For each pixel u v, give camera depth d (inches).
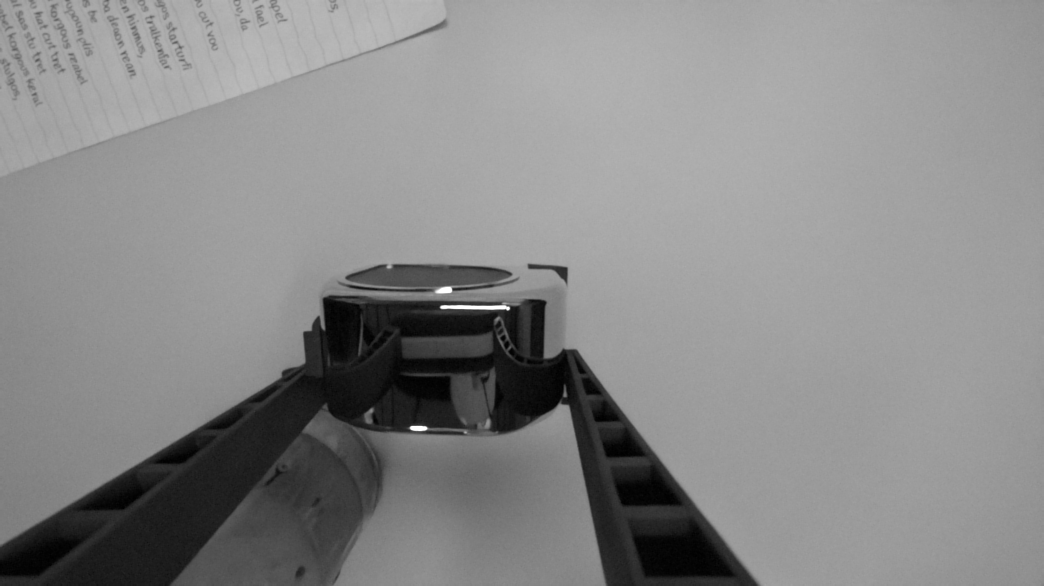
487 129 6.31
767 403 6.77
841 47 5.92
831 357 6.61
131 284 6.96
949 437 6.72
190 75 6.37
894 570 7.12
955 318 6.42
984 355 6.49
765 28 5.93
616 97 6.16
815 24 5.89
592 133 6.25
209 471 3.25
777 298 6.50
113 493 2.89
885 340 6.53
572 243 6.52
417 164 6.44
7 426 7.49
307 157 6.50
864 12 5.84
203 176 6.62
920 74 5.92
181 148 6.57
